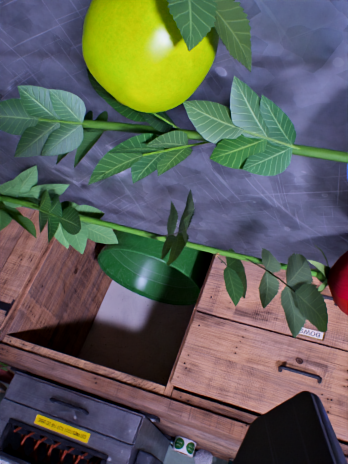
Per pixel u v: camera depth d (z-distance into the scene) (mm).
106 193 489
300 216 411
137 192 468
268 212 422
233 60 300
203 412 1450
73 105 330
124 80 243
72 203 490
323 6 252
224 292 1635
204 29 216
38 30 335
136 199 479
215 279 1665
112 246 1921
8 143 473
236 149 279
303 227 423
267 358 1500
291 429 79
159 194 457
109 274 2170
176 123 366
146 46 232
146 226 519
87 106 385
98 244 2215
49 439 1664
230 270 451
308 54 279
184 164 406
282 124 287
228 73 310
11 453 1662
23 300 1773
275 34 276
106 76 248
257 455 80
